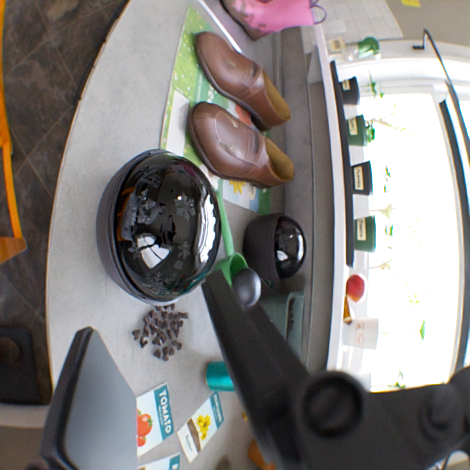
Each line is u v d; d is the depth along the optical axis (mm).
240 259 368
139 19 204
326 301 567
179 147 285
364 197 619
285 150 691
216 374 299
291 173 491
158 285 143
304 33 717
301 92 682
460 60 300
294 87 702
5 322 395
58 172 689
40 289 596
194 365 303
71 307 152
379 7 510
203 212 152
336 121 445
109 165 196
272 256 386
